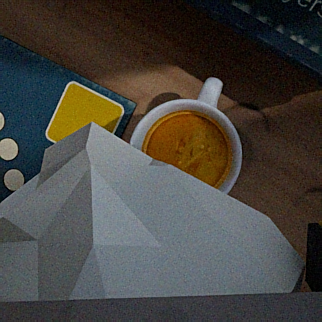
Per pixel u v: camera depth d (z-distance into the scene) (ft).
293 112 1.382
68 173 0.340
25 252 0.341
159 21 1.429
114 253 0.322
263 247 0.367
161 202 0.332
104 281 0.319
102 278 0.319
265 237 0.386
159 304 0.231
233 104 1.412
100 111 1.478
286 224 1.417
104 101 1.472
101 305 0.233
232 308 0.225
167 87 1.444
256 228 0.387
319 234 0.384
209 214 0.333
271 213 1.423
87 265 0.319
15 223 0.341
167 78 1.441
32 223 0.340
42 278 0.333
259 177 1.419
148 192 0.333
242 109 1.409
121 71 1.466
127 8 1.443
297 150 1.391
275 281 0.334
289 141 1.392
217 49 1.405
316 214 1.398
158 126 1.341
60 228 0.334
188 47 1.421
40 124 1.519
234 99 1.410
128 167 0.334
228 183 1.278
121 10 1.447
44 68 1.498
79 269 0.320
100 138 0.386
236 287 0.331
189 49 1.421
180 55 1.427
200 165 1.330
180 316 0.222
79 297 0.320
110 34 1.461
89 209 0.326
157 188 0.333
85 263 0.319
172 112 1.316
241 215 0.385
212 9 1.208
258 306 0.225
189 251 0.330
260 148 1.410
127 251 0.324
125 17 1.447
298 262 0.398
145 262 0.326
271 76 1.384
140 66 1.453
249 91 1.400
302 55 1.178
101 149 0.369
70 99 1.492
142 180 0.334
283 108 1.387
